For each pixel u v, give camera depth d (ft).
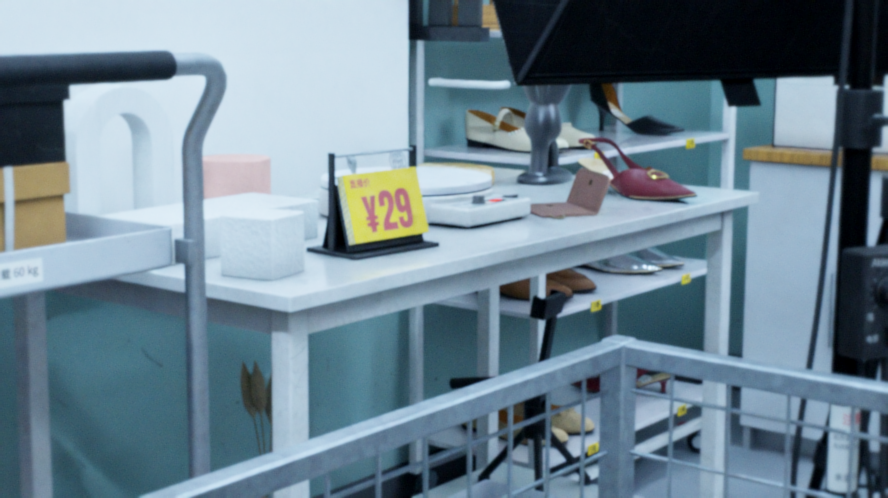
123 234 5.084
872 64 4.224
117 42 7.453
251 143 8.263
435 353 10.271
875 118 4.126
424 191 6.685
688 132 11.022
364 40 8.923
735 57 4.702
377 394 9.816
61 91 4.842
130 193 7.619
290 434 5.345
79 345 7.816
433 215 6.684
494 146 9.751
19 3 6.975
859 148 4.244
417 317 9.832
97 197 6.125
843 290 4.247
